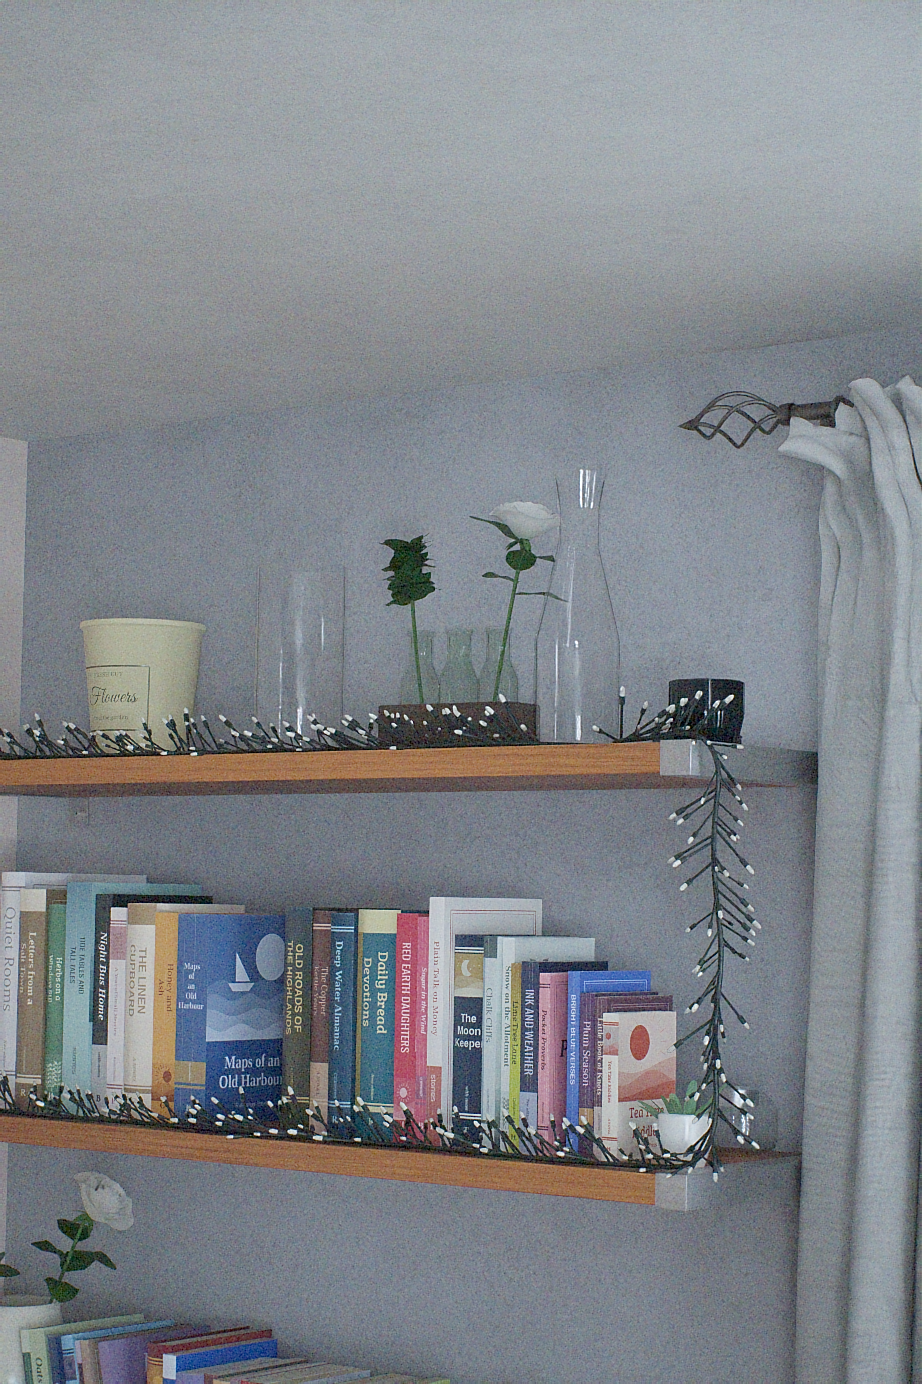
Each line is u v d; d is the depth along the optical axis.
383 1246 2.931
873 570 2.500
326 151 2.031
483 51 1.786
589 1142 2.528
